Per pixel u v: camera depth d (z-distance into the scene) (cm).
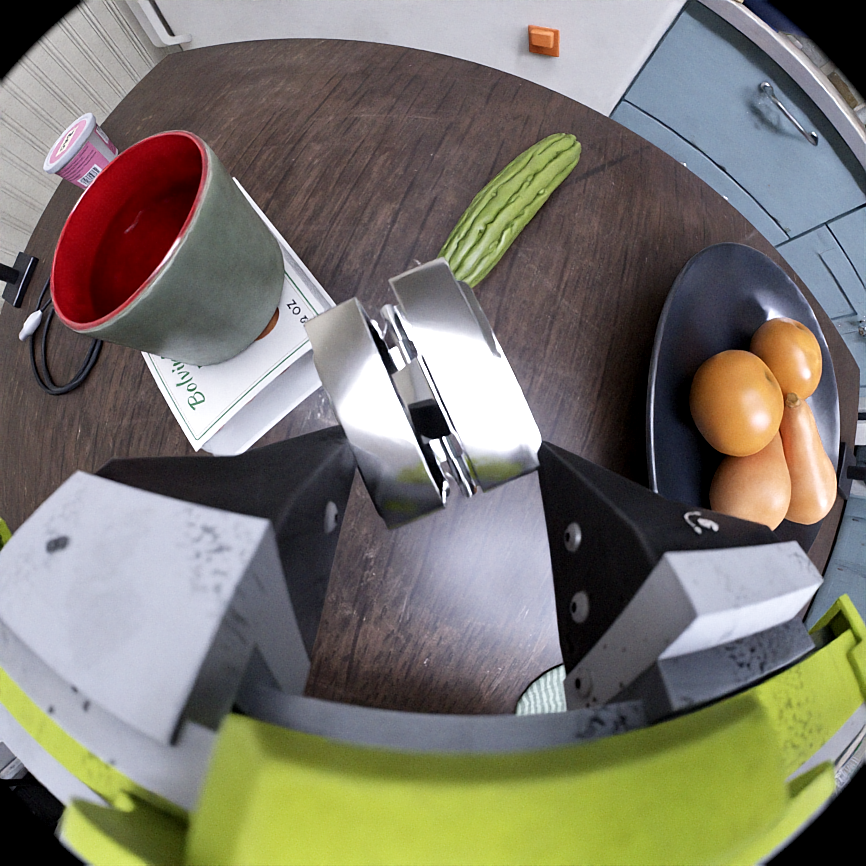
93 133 14.9
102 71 17.3
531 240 21.8
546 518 8.6
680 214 22.3
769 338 17.5
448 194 21.6
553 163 18.3
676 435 21.2
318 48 20.8
